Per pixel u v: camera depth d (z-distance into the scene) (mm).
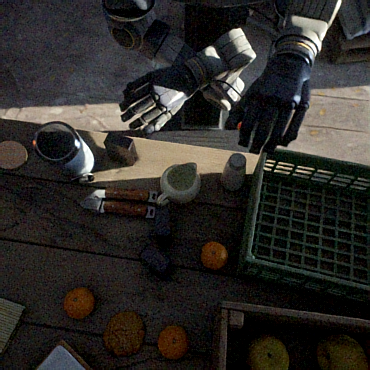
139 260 786
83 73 2032
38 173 872
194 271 768
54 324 723
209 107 1441
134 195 828
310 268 763
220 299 743
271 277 729
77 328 719
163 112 664
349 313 733
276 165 804
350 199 843
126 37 894
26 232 806
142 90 635
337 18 2040
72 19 2218
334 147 1819
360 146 1821
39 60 2072
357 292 653
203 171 875
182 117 1588
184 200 777
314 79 2013
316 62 2068
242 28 2189
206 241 797
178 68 664
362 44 1953
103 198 843
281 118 468
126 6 835
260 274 717
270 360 631
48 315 730
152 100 634
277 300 743
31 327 721
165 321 724
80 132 925
